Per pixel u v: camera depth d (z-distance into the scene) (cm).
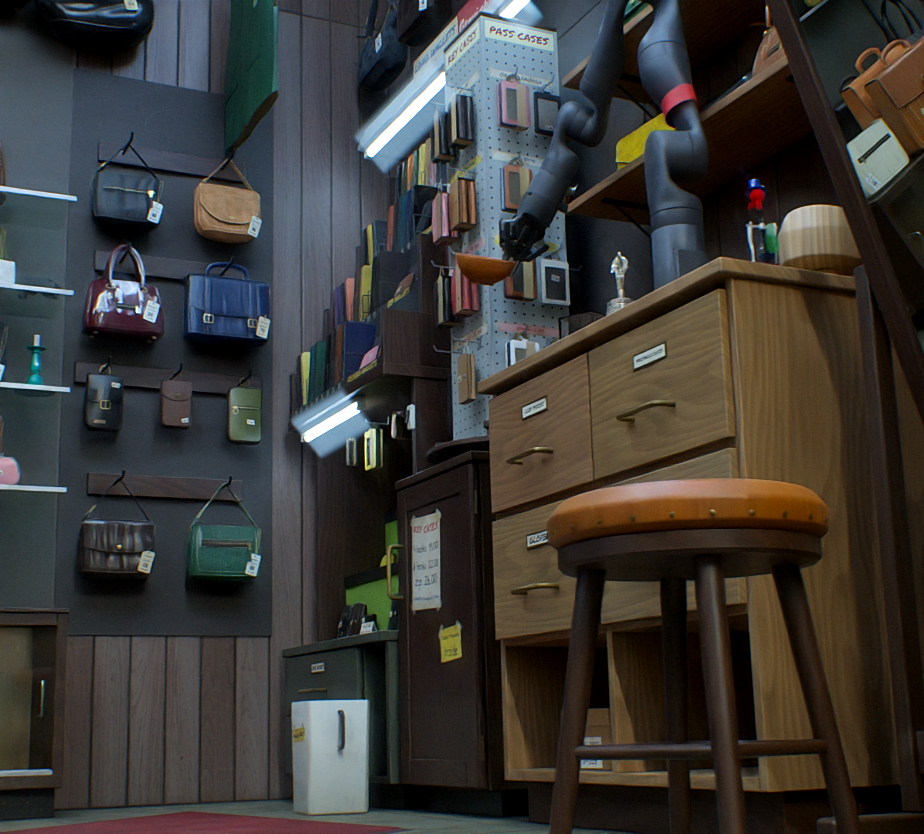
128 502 381.4
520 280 314.0
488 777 281.8
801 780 200.4
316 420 385.3
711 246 293.2
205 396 397.4
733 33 287.8
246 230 401.8
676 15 256.6
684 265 236.5
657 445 226.1
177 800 371.2
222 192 400.0
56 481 374.0
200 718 378.6
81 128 397.4
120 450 383.4
